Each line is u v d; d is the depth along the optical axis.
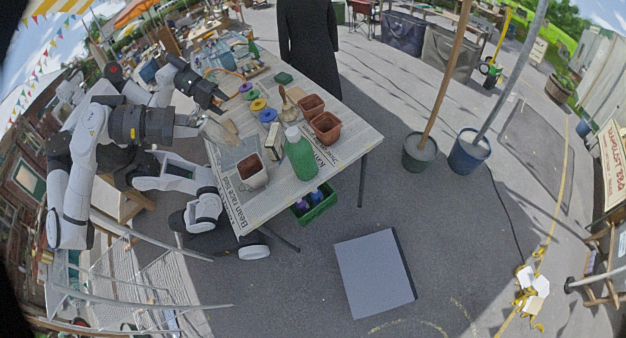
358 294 0.862
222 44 1.588
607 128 0.738
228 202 0.611
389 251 0.972
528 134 1.505
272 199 0.607
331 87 1.653
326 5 1.125
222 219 1.141
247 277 1.079
